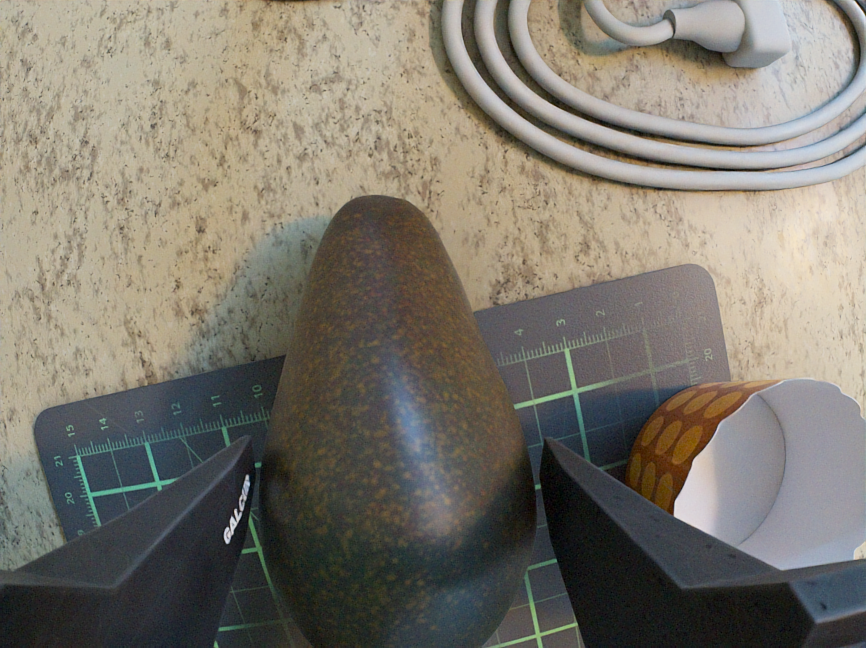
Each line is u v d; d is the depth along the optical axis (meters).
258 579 0.166
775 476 0.175
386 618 0.098
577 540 0.102
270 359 0.166
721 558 0.075
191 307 0.167
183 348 0.167
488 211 0.174
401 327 0.121
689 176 0.174
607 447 0.174
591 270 0.177
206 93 0.166
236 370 0.165
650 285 0.175
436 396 0.113
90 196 0.163
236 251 0.168
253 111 0.168
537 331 0.172
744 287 0.182
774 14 0.160
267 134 0.168
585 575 0.099
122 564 0.070
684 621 0.068
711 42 0.168
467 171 0.173
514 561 0.111
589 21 0.176
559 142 0.170
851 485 0.145
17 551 0.162
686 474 0.129
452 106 0.173
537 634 0.174
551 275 0.176
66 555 0.069
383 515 0.099
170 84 0.165
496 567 0.107
